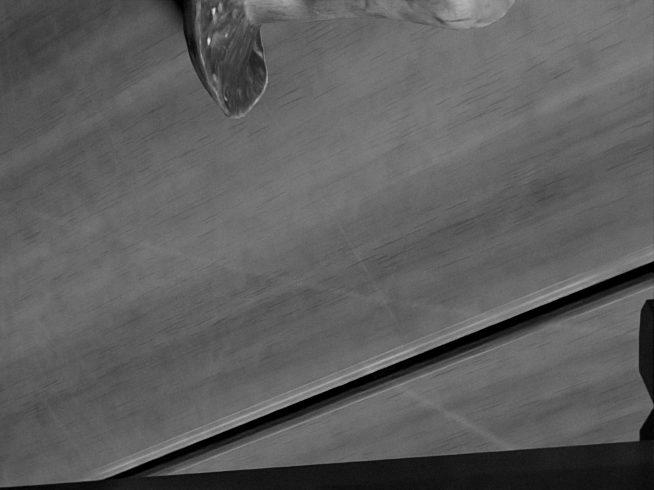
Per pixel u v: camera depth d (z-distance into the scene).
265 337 0.355
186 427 0.369
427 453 0.337
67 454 0.389
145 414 0.375
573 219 0.314
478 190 0.324
